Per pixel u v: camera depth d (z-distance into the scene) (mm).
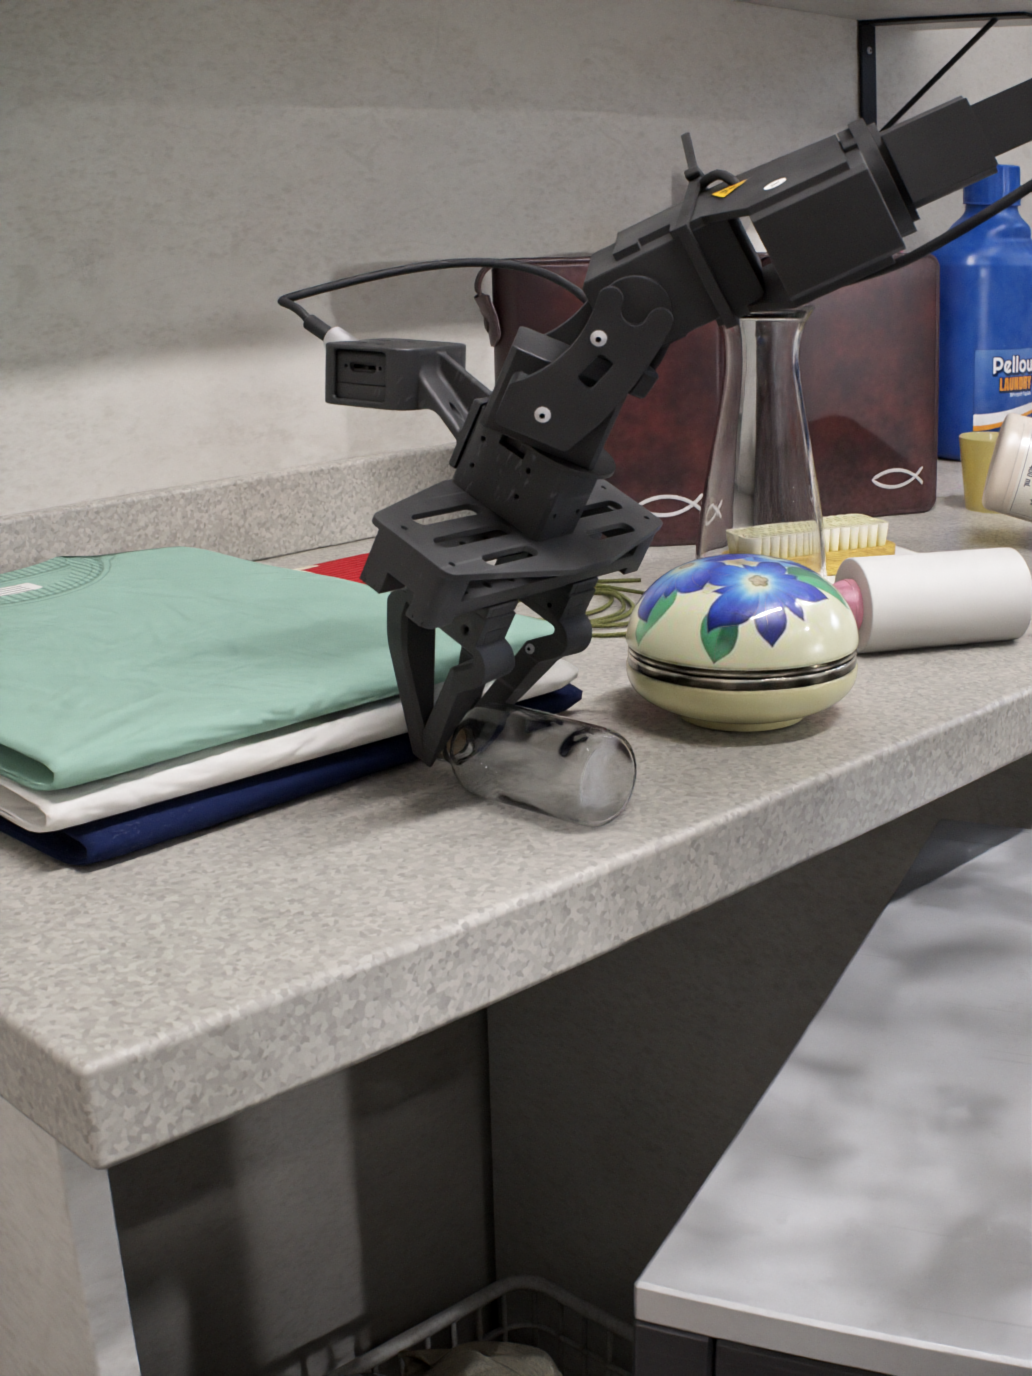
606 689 854
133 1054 493
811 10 1512
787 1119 628
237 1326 1326
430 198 1257
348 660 746
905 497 1304
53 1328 565
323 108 1173
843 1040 688
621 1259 1384
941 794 794
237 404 1173
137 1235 1238
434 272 1274
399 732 728
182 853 647
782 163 593
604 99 1365
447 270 1283
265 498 1180
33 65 1009
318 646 770
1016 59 1804
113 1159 494
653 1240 1349
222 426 1167
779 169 586
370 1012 558
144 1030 504
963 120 555
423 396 669
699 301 596
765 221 557
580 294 696
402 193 1238
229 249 1142
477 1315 1378
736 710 751
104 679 722
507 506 656
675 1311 526
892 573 889
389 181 1227
